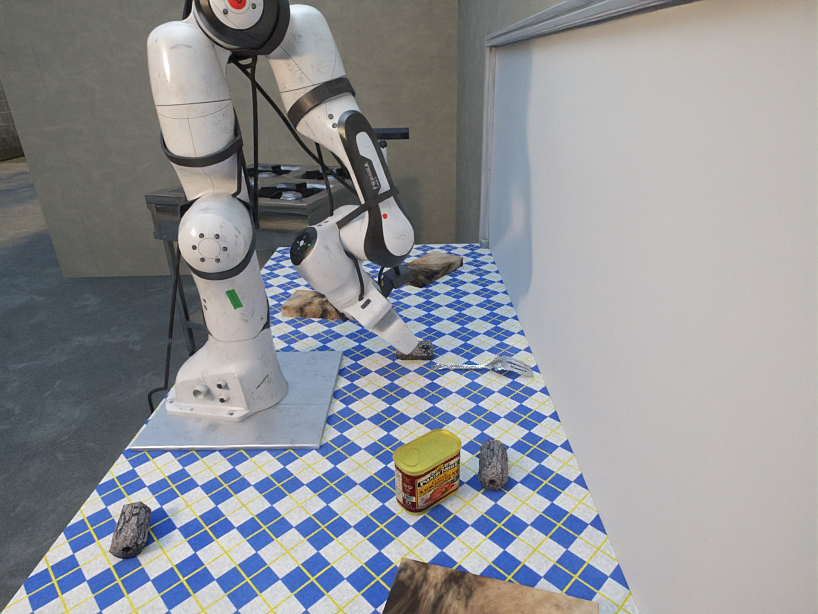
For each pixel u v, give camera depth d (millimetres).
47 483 1958
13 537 1732
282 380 1009
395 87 3421
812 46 326
